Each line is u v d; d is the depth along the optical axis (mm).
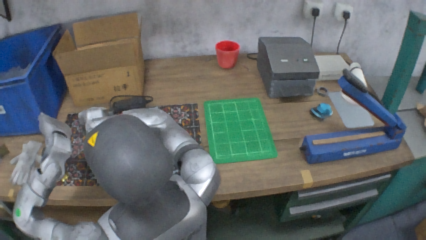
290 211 1018
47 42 995
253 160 929
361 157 916
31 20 1121
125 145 361
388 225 1520
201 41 1340
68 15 1149
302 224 1413
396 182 1151
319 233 1363
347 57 1390
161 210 473
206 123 1047
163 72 1284
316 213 1110
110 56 987
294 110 1095
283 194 1045
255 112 1084
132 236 457
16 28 1127
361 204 1204
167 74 1272
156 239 472
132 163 353
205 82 1225
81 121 738
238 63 1326
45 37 1136
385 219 1558
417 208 1565
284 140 987
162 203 478
